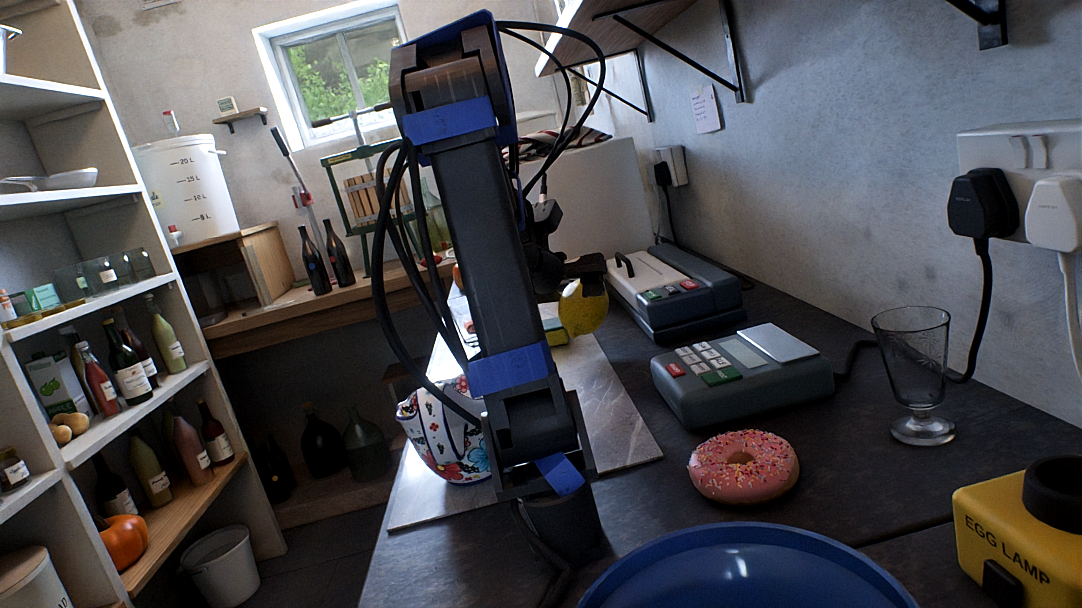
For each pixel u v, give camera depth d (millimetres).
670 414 691
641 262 1151
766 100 890
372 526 2397
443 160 477
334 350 2843
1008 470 465
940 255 615
